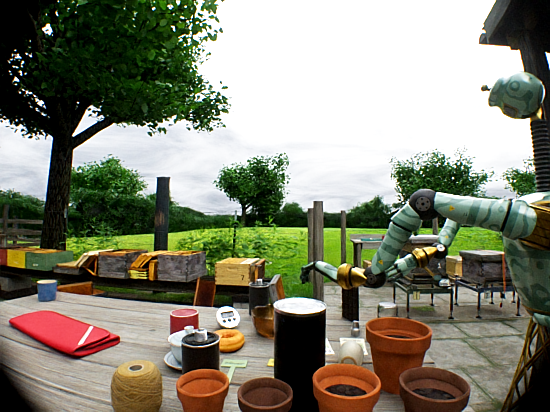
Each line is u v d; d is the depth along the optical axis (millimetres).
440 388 431
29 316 816
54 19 4702
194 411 415
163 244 4338
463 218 553
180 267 3292
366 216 44382
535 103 587
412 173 42908
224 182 43810
